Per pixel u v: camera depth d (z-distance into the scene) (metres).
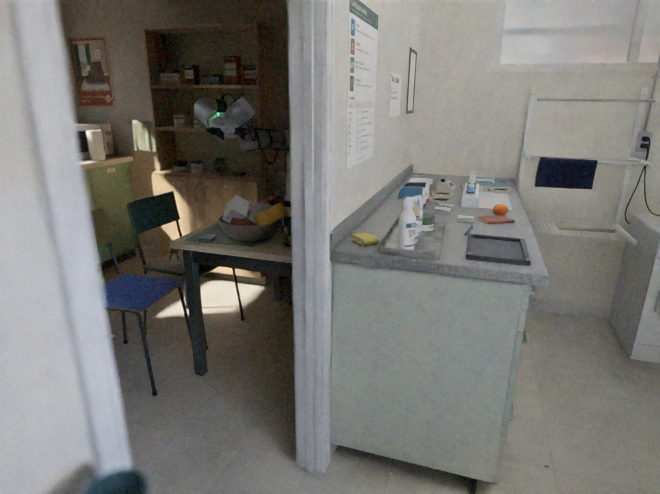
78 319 0.539
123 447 0.639
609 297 2.952
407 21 2.423
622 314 2.695
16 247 0.469
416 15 2.677
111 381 0.603
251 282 3.506
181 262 2.645
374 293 1.499
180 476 1.713
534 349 2.616
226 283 3.523
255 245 2.048
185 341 2.673
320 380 1.602
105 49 3.604
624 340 2.613
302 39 1.269
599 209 2.817
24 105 0.461
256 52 2.961
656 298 2.358
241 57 3.240
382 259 1.433
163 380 2.300
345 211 1.658
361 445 1.706
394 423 1.628
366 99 1.763
